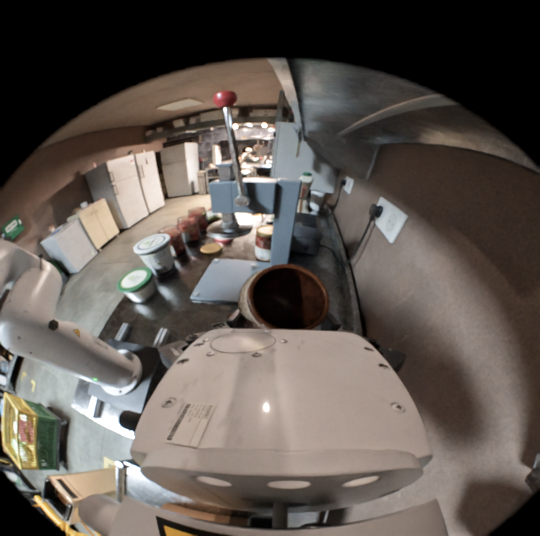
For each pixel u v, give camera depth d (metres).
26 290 0.090
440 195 0.160
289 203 0.293
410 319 0.273
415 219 0.242
